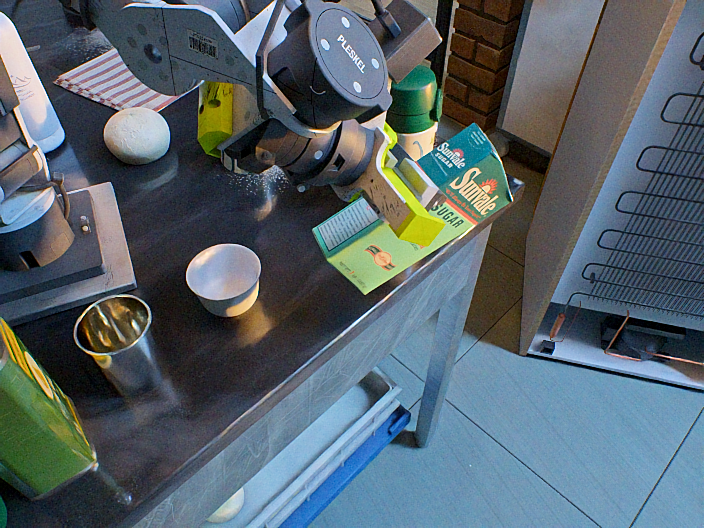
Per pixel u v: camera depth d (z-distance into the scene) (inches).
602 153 42.51
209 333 23.52
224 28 11.41
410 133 24.10
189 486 22.54
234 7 13.29
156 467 19.72
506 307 67.27
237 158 14.12
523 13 69.16
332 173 15.26
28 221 22.80
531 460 54.74
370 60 12.65
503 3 75.07
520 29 70.63
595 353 61.94
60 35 40.86
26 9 43.62
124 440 20.37
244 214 28.38
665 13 33.80
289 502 43.39
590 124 48.73
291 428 27.02
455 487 52.96
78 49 39.51
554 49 68.94
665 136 40.78
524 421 57.46
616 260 50.79
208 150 14.53
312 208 28.72
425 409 49.45
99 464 19.77
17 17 42.70
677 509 51.79
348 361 27.67
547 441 56.05
